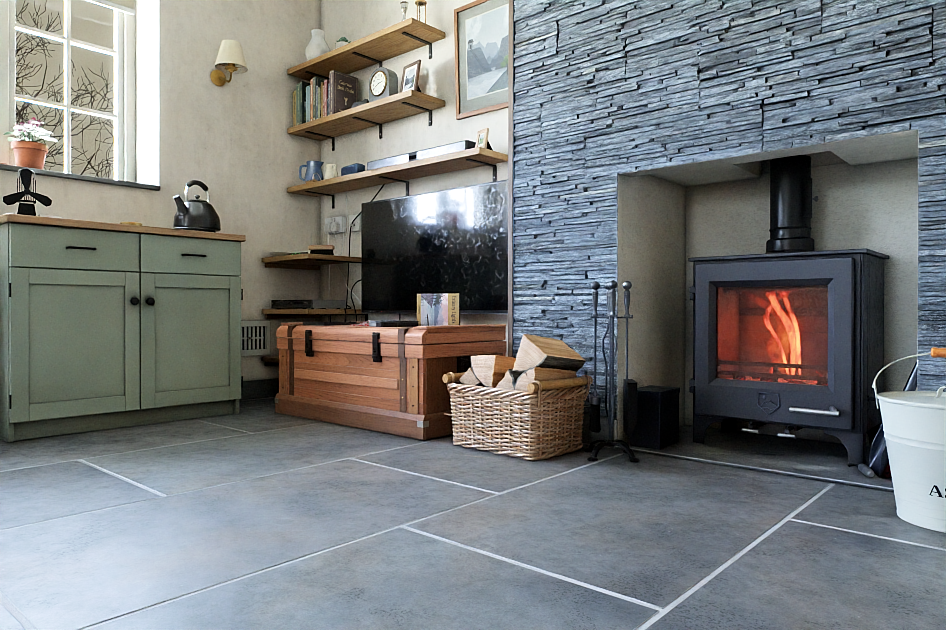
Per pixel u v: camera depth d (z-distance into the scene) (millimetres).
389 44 3206
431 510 1560
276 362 3414
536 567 1217
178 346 2778
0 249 2400
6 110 2879
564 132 2398
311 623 998
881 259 2160
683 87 2101
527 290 2506
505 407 2126
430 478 1856
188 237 2820
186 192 2956
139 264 2652
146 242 2671
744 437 2407
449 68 3117
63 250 2450
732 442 2316
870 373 2043
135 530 1416
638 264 2377
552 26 2436
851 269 1957
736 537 1379
